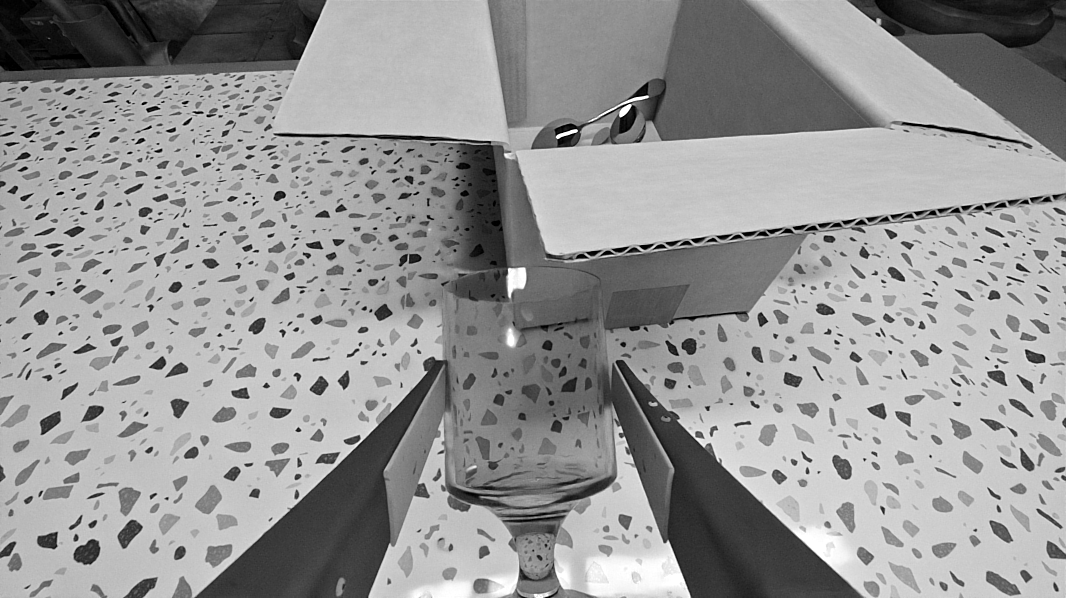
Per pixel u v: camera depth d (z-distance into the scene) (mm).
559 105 400
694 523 82
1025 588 205
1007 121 451
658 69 385
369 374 264
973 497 229
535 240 205
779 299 305
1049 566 211
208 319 285
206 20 1078
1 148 388
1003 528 220
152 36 1305
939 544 215
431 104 171
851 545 214
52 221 335
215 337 277
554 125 378
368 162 387
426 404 126
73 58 1021
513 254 212
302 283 304
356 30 204
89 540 209
